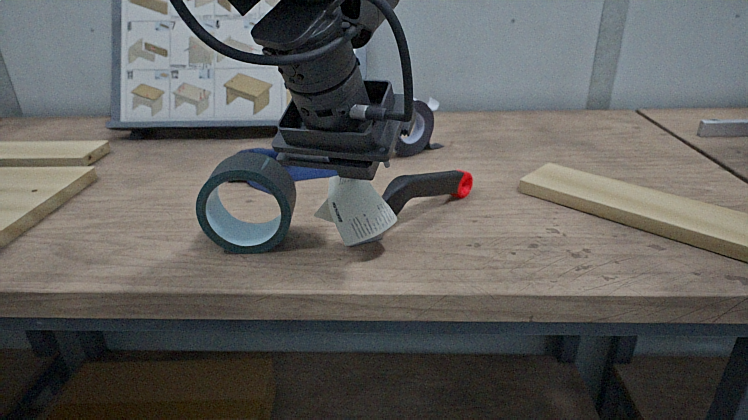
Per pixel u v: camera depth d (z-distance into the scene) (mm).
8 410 1124
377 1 310
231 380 1051
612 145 804
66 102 1038
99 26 965
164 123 866
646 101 984
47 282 492
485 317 471
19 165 776
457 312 470
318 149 403
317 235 563
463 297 462
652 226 544
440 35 945
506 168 728
